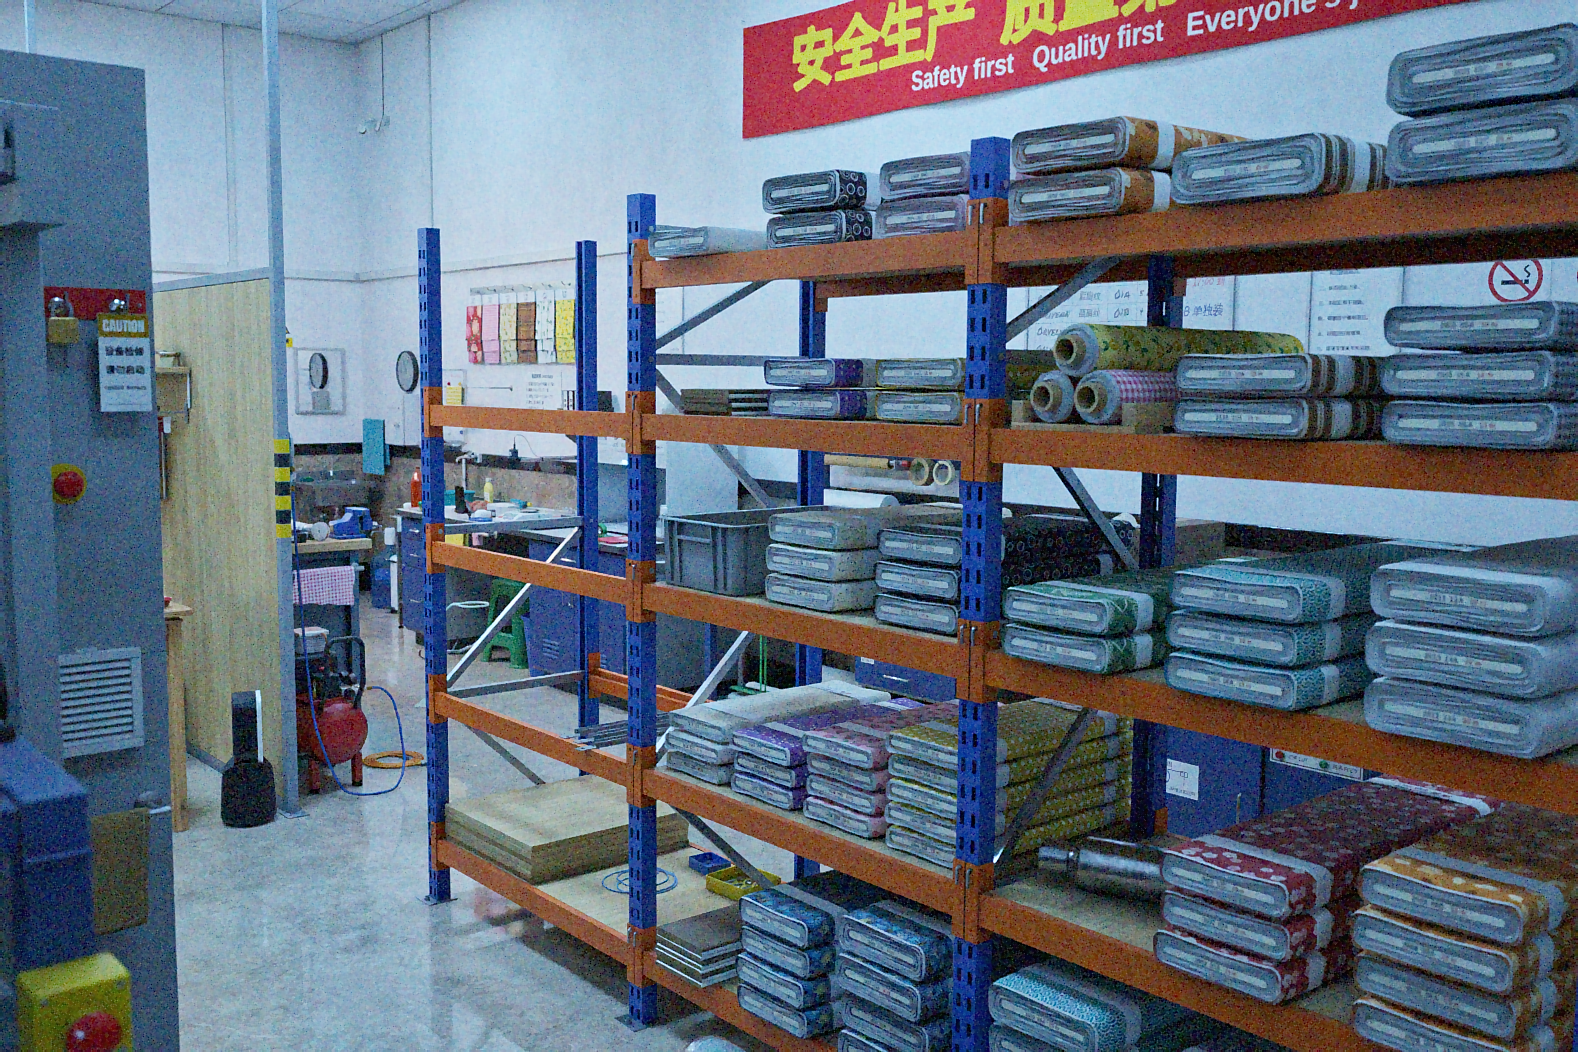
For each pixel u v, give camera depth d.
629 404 3.391
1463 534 4.422
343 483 10.262
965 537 2.605
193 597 5.826
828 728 3.076
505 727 3.947
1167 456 2.267
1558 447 1.834
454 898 4.350
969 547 2.623
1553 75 1.787
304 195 10.023
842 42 6.366
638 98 7.594
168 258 9.473
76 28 9.006
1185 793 4.197
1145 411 2.338
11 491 1.769
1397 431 1.960
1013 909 2.570
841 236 2.890
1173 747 4.219
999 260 2.505
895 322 6.239
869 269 2.753
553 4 8.169
